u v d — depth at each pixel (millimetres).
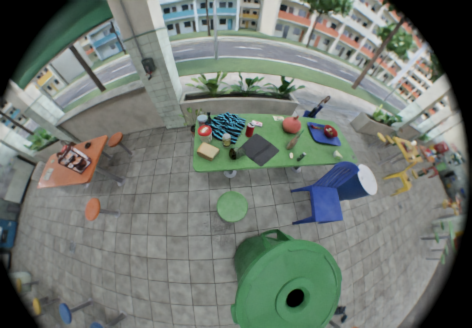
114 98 1238
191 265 1169
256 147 918
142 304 902
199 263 1183
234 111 1828
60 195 1385
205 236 1313
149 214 1390
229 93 1782
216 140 943
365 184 867
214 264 1184
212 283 1091
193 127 1801
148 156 1758
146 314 849
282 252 526
